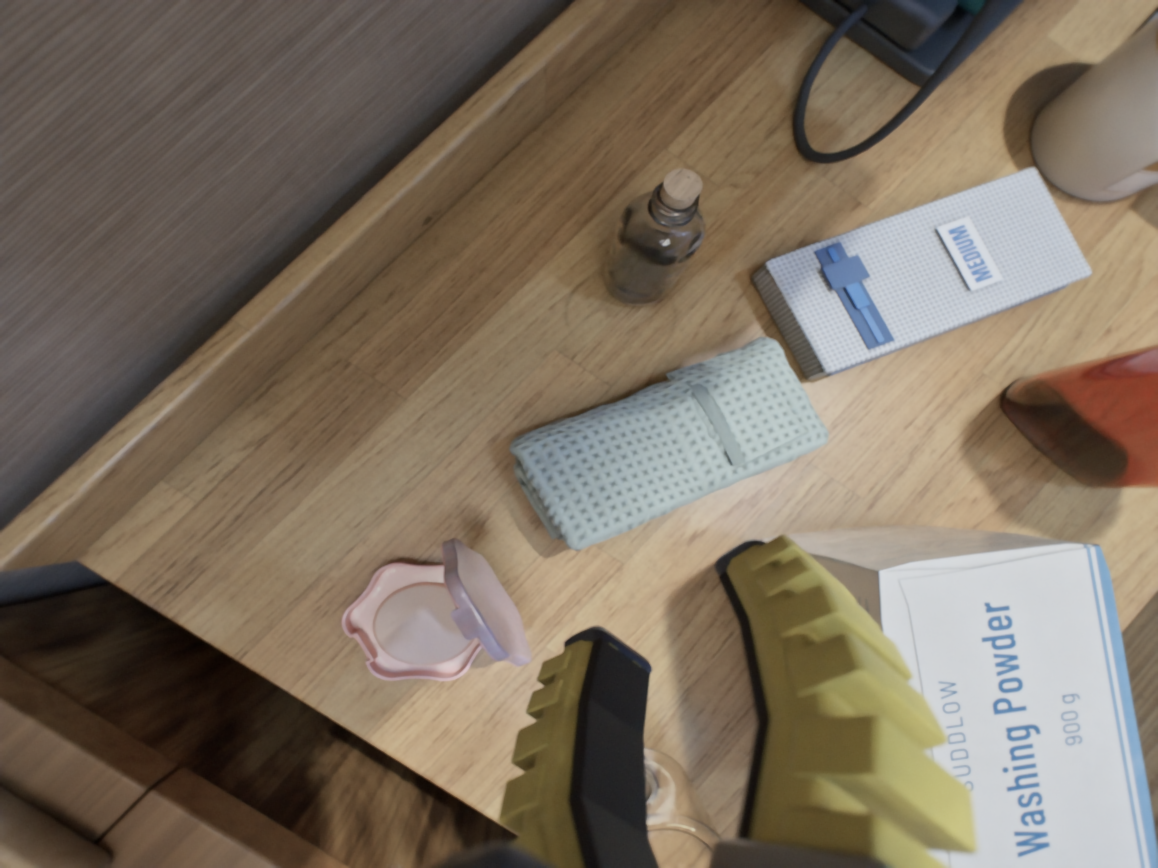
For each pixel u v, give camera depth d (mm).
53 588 344
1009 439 338
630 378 322
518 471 290
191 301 251
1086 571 206
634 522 282
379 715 305
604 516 278
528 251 320
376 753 380
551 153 323
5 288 182
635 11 308
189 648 362
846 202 336
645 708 136
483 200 319
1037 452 339
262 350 279
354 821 310
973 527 335
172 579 299
